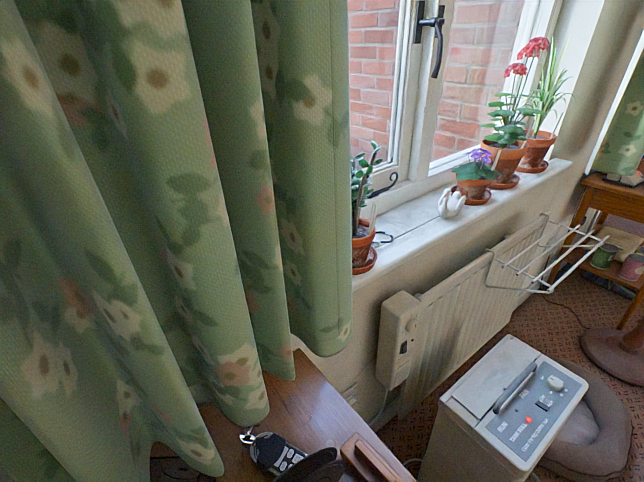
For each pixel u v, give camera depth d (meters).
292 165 0.342
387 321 0.810
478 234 1.066
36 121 0.160
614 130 0.996
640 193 1.319
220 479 0.483
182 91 0.212
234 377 0.366
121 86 0.207
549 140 1.004
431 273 0.978
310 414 0.558
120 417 0.341
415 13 0.712
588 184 1.435
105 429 0.292
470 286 0.965
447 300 0.899
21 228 0.244
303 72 0.279
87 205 0.186
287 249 0.438
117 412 0.336
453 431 0.814
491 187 0.976
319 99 0.294
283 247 0.442
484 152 0.846
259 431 0.538
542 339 1.543
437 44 0.746
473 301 1.033
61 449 0.231
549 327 1.601
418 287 0.965
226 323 0.321
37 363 0.215
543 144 1.010
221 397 0.401
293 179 0.352
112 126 0.250
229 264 0.292
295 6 0.253
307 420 0.550
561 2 0.981
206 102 0.288
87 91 0.241
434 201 0.926
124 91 0.208
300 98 0.292
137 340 0.250
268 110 0.341
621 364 1.369
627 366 1.359
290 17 0.259
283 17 0.264
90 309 0.288
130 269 0.222
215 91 0.275
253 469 0.492
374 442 0.517
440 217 0.849
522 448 0.710
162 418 0.337
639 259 1.450
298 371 0.629
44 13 0.215
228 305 0.311
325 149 0.321
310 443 0.520
